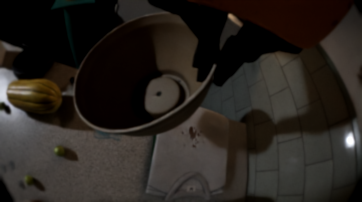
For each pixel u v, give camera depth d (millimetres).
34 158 124
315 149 210
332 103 192
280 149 333
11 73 123
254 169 396
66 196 134
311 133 243
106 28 1402
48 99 152
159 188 224
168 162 260
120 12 458
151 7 444
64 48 1000
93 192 176
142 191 231
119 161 240
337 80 178
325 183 125
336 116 170
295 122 313
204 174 288
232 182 348
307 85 295
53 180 134
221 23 58
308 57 298
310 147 230
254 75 562
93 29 1293
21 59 130
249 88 573
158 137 273
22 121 130
